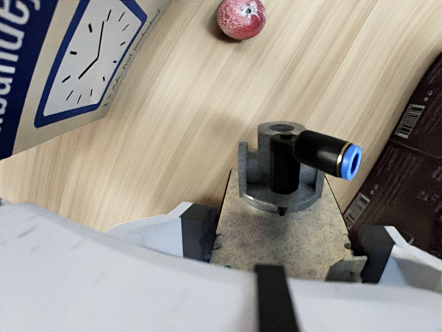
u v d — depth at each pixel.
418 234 0.140
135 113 0.182
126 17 0.107
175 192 0.211
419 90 0.186
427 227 0.136
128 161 0.197
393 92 0.193
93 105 0.142
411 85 0.191
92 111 0.146
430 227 0.134
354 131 0.205
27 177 0.191
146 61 0.168
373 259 0.064
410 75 0.187
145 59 0.167
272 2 0.157
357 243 0.080
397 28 0.169
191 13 0.157
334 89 0.189
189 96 0.182
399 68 0.183
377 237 0.066
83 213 0.211
